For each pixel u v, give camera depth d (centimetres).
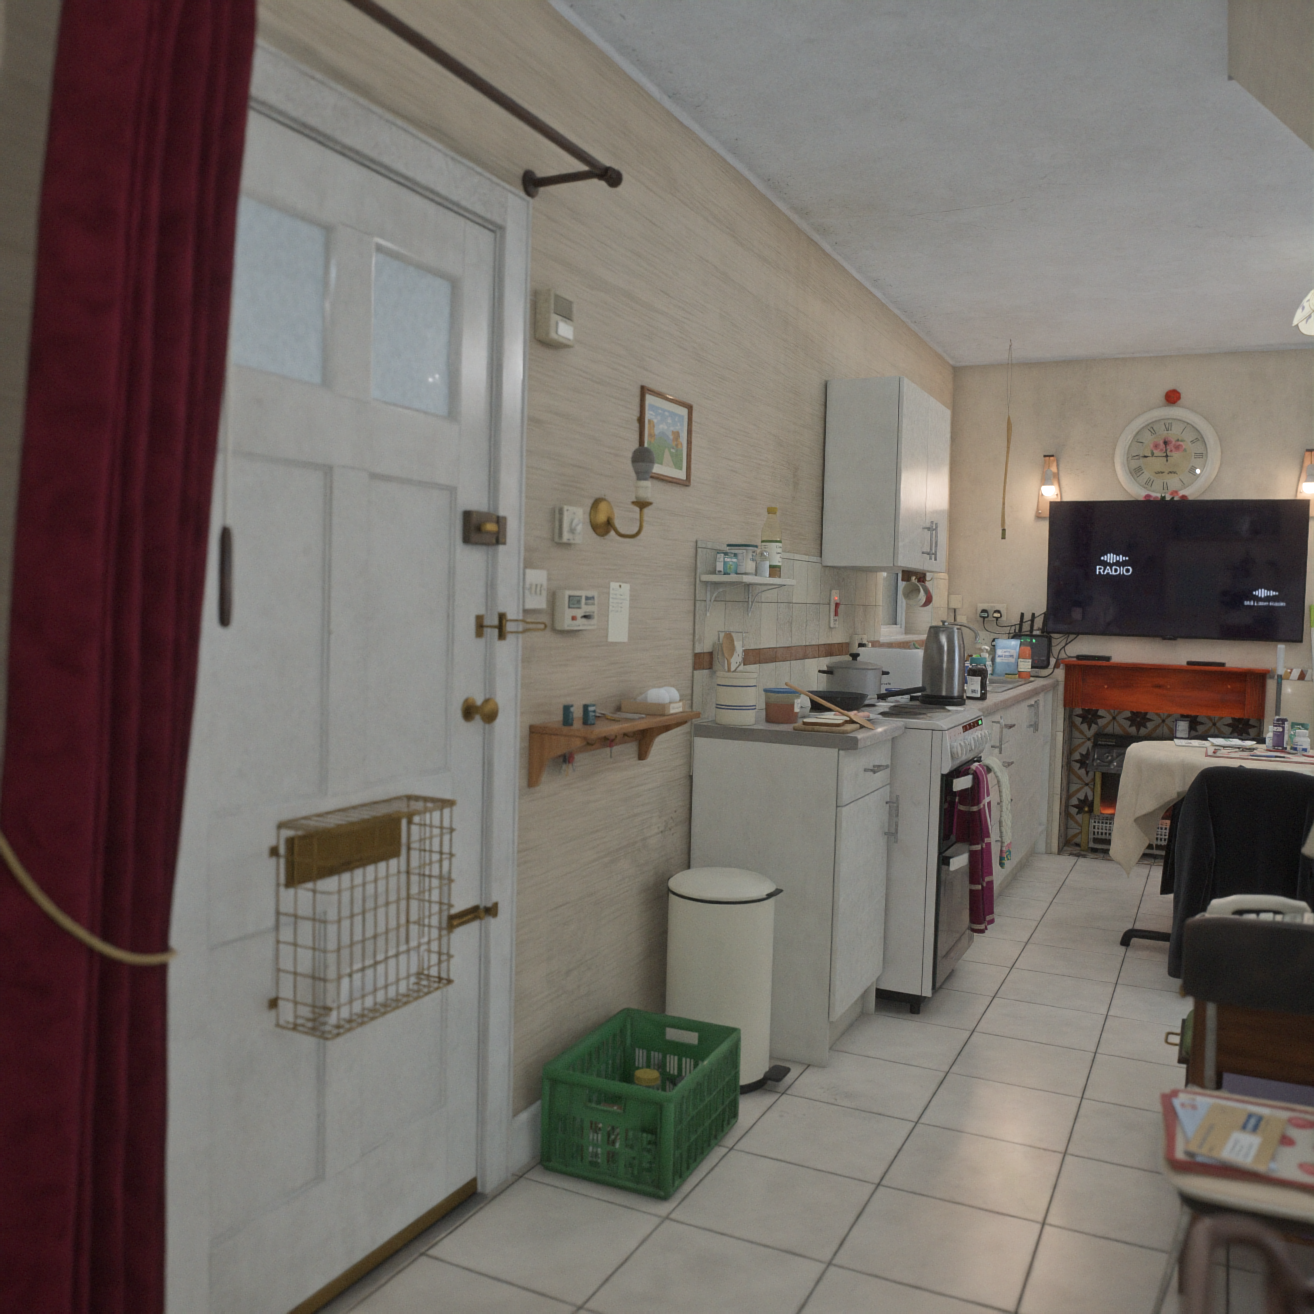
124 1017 139.1
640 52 278.6
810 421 419.1
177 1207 174.1
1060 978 403.7
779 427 391.0
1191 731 609.0
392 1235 221.8
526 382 246.5
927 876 358.6
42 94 146.1
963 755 357.0
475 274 232.8
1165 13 250.8
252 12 142.1
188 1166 175.8
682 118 313.8
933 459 464.2
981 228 401.7
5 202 142.5
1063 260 435.1
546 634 263.0
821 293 424.3
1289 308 489.9
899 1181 257.3
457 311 229.1
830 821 318.4
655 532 310.4
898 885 362.7
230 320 144.2
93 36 128.4
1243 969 192.5
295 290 191.0
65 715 132.2
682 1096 250.9
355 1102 210.7
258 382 182.4
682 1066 290.1
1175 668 570.0
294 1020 189.7
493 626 237.6
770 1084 308.8
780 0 252.0
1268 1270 90.4
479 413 236.3
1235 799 377.0
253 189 179.7
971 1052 334.2
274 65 179.0
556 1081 255.6
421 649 224.8
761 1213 242.3
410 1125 226.7
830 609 444.8
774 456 387.9
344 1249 209.3
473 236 231.6
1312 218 377.4
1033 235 407.2
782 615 398.8
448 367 229.2
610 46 275.6
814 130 322.4
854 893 330.9
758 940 302.1
